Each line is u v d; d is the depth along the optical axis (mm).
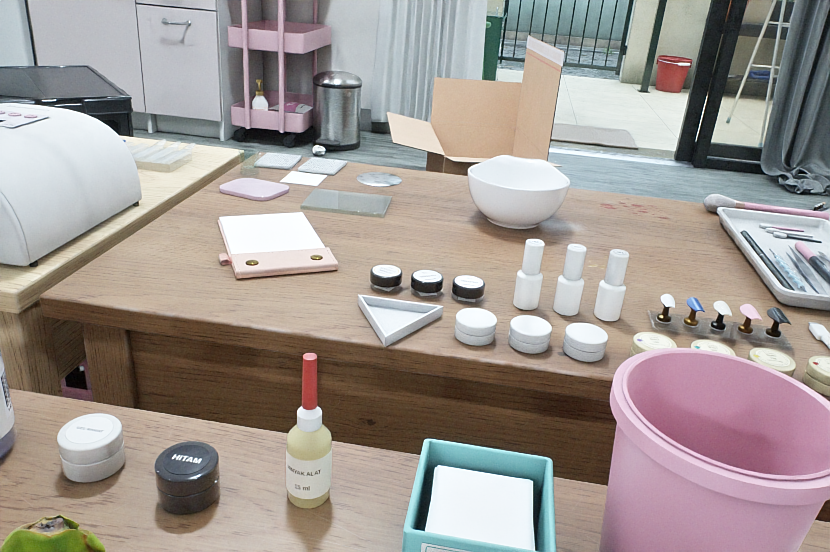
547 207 766
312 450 355
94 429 382
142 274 616
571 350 536
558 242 766
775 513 264
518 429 578
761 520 265
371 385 583
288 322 556
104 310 563
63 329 683
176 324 557
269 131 2985
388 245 721
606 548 327
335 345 541
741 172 2941
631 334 581
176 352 601
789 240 818
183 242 689
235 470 395
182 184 853
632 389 326
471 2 2803
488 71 4388
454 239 751
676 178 2773
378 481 395
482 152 2564
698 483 262
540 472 358
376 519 368
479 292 607
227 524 358
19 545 212
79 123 722
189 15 2576
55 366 669
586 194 941
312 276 639
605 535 329
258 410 613
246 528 356
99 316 566
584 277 683
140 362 612
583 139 3274
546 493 339
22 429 414
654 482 282
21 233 592
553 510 322
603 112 3992
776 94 2726
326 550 347
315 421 355
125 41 2655
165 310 559
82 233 677
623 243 778
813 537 381
